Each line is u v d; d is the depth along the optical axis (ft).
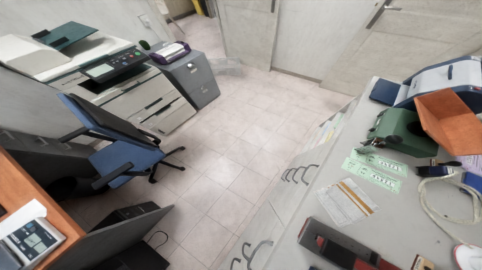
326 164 1.668
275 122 5.434
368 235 1.295
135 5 3.630
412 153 1.611
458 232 1.294
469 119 1.484
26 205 1.892
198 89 4.925
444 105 1.580
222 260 3.284
